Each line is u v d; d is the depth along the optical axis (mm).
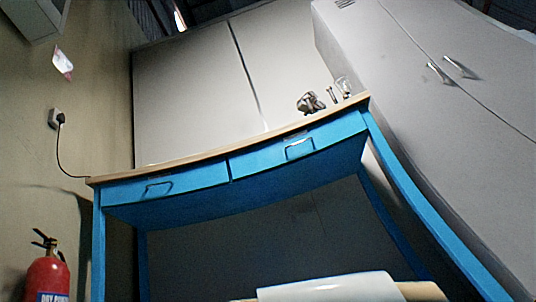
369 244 1188
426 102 1112
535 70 1025
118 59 2848
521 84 1010
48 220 1172
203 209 1379
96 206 1350
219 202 1331
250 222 1540
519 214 799
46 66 1720
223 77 2488
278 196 1375
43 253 1035
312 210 1426
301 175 1233
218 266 1406
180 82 2642
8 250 896
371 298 750
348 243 1225
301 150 1148
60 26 1579
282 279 1232
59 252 956
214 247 1505
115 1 3423
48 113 1558
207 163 1304
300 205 1482
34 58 1639
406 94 1186
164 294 1384
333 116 1195
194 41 2939
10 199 1043
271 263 1308
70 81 1896
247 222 1548
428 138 1013
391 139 1133
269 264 1308
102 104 2192
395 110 1165
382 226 1214
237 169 1220
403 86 1221
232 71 2493
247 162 1224
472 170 895
